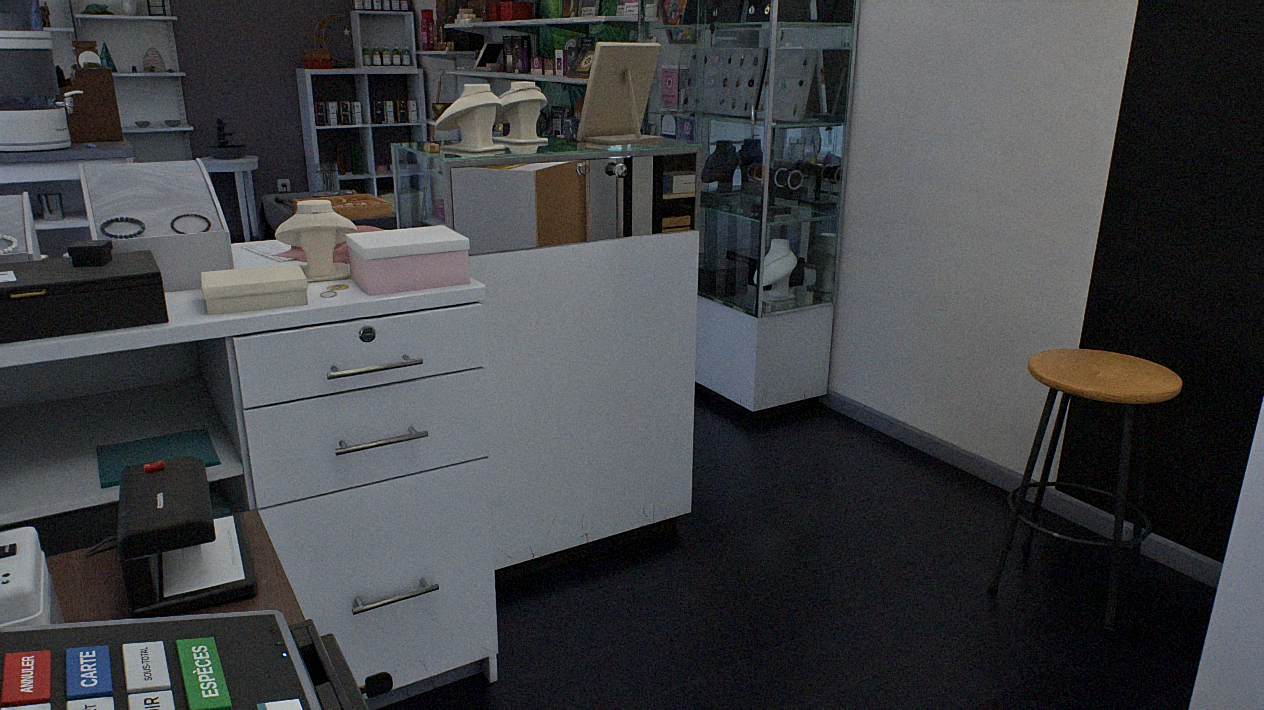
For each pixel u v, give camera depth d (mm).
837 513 2749
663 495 2554
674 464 2544
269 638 760
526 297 2160
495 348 2155
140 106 6207
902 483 2942
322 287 1705
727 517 2722
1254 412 2239
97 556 1144
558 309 2214
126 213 1674
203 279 1565
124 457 1611
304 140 6763
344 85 6844
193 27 6239
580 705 1941
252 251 1987
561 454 2337
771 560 2495
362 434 1673
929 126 2943
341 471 1672
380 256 1637
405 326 1658
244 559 1097
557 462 2337
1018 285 2753
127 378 1967
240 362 1526
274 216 3887
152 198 1726
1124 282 2468
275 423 1585
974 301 2900
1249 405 2246
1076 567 2471
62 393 1911
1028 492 2829
